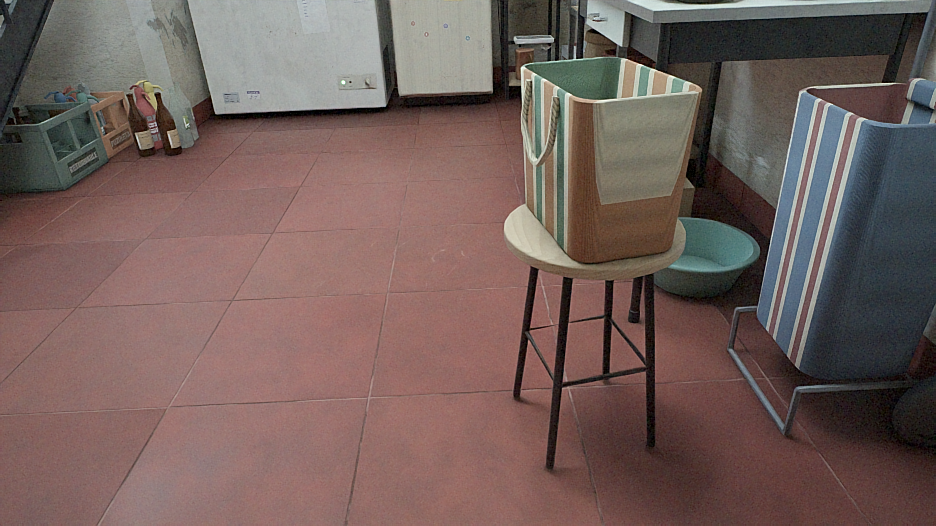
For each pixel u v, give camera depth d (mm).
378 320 1623
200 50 3320
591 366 1420
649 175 858
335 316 1647
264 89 3431
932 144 920
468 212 2230
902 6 1186
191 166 2810
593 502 1083
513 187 2432
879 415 1245
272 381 1413
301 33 3293
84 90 3022
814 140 1074
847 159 984
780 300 1232
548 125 917
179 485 1150
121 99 3118
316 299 1729
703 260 1831
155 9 2999
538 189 1022
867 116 1164
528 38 3507
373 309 1671
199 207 2367
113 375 1455
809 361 1155
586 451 1189
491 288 1750
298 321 1632
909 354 1131
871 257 1018
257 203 2381
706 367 1401
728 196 2233
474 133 3108
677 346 1475
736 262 1743
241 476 1165
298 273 1868
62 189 2581
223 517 1083
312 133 3216
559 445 1206
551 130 870
